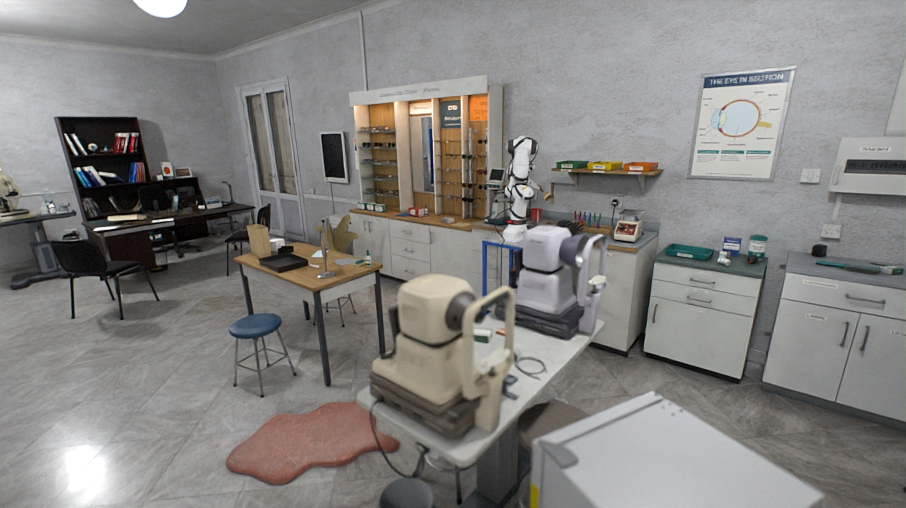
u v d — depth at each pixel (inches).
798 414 96.10
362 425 95.63
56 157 230.47
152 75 257.86
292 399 107.27
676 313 111.43
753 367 115.10
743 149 107.69
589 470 40.31
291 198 259.55
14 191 189.22
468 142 161.32
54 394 112.31
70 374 121.81
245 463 85.44
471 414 50.67
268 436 92.98
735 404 100.22
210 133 288.66
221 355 130.03
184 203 250.01
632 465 40.74
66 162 233.35
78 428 98.66
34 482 83.22
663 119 118.09
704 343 108.68
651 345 117.87
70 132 232.29
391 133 187.85
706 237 118.16
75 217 240.90
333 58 203.66
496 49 146.35
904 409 86.99
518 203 114.68
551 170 132.55
